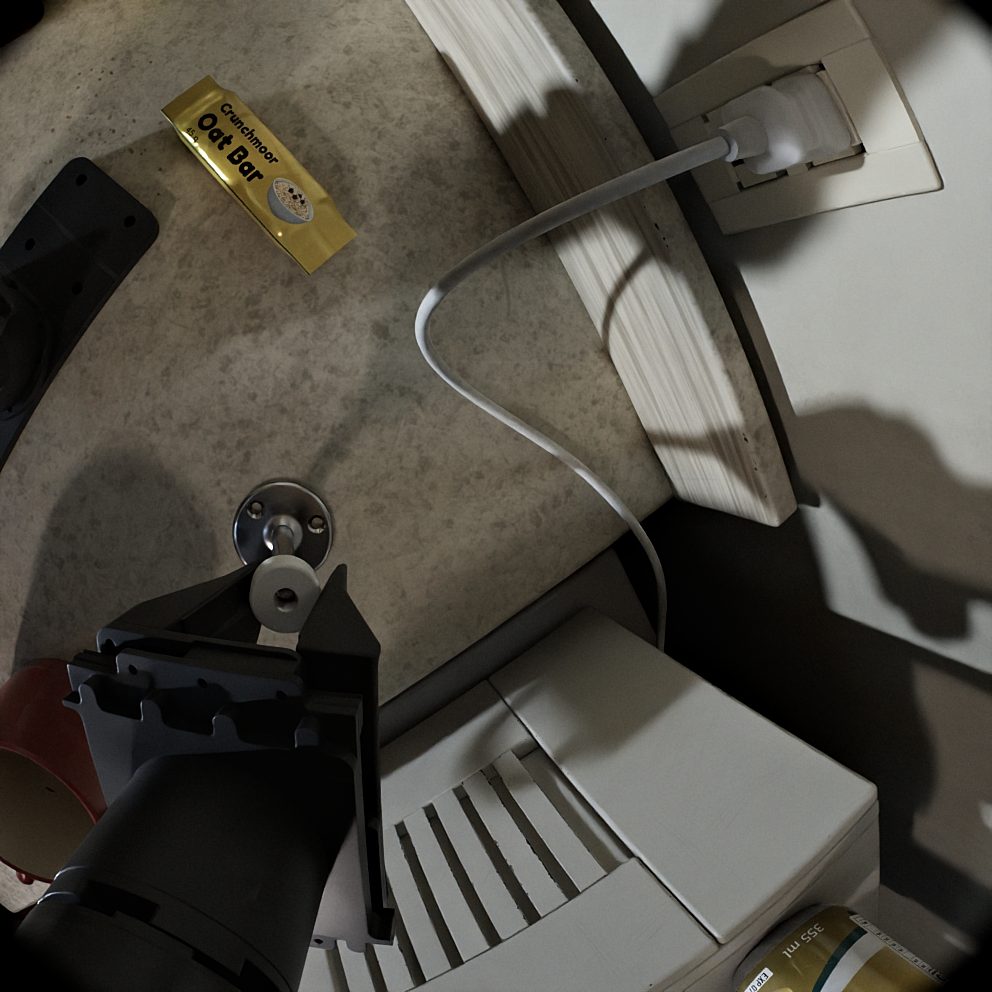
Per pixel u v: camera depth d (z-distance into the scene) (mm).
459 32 238
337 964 214
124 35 201
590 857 220
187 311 248
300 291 267
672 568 513
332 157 260
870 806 178
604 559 419
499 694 364
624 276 269
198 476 262
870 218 169
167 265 241
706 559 445
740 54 162
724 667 530
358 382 284
